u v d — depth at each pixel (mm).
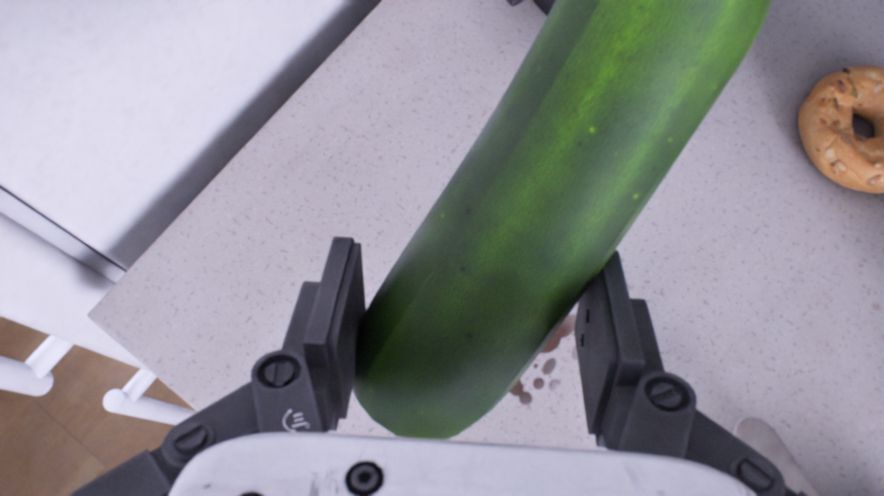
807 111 424
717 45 122
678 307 399
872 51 460
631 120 131
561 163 139
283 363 145
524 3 475
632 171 138
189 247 414
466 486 104
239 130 475
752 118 442
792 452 370
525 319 157
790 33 465
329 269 162
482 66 457
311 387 137
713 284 403
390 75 455
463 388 164
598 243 150
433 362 161
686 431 130
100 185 387
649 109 130
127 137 382
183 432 132
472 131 440
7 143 314
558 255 149
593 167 137
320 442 111
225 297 403
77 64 322
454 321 157
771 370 385
